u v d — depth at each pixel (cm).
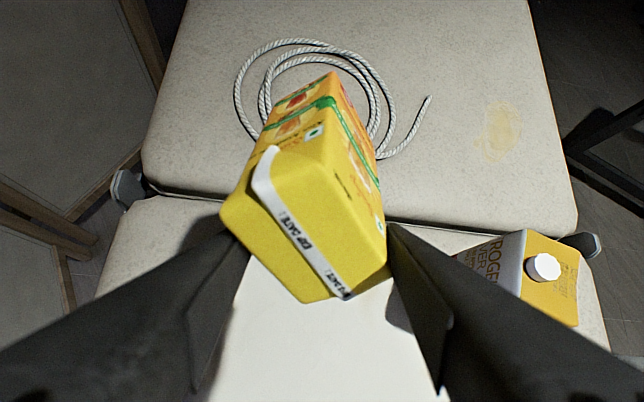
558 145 58.8
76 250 90.3
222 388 34.9
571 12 200.2
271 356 36.9
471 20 65.8
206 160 43.8
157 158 42.7
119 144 86.2
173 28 135.1
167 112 45.2
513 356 5.8
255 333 37.4
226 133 45.8
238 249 11.3
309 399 36.2
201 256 9.6
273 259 11.6
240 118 46.4
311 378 37.0
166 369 6.2
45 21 53.8
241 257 11.8
